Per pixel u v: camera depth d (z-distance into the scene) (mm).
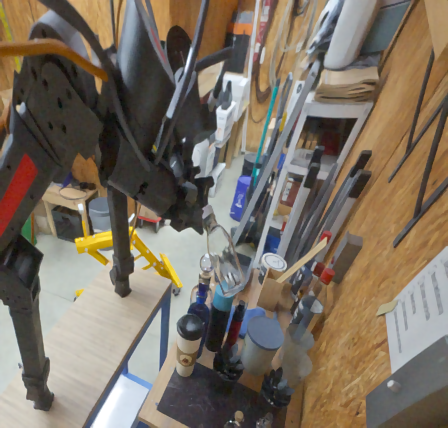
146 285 983
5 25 1928
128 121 249
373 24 1282
